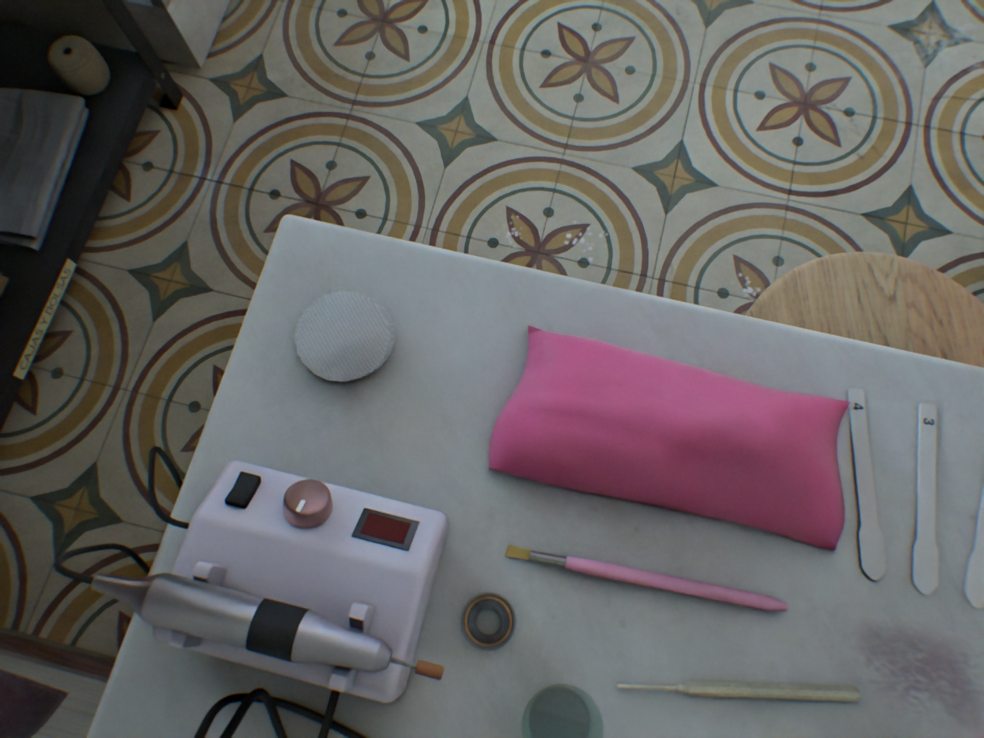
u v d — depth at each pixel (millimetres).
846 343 488
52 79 1336
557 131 1415
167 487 1237
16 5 1415
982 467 464
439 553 436
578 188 1380
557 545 455
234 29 1494
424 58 1467
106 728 431
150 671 439
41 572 1202
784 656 435
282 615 367
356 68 1464
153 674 439
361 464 471
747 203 1364
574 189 1379
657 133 1410
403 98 1442
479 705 430
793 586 446
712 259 1334
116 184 1400
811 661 434
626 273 1330
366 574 402
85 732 801
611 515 459
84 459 1252
